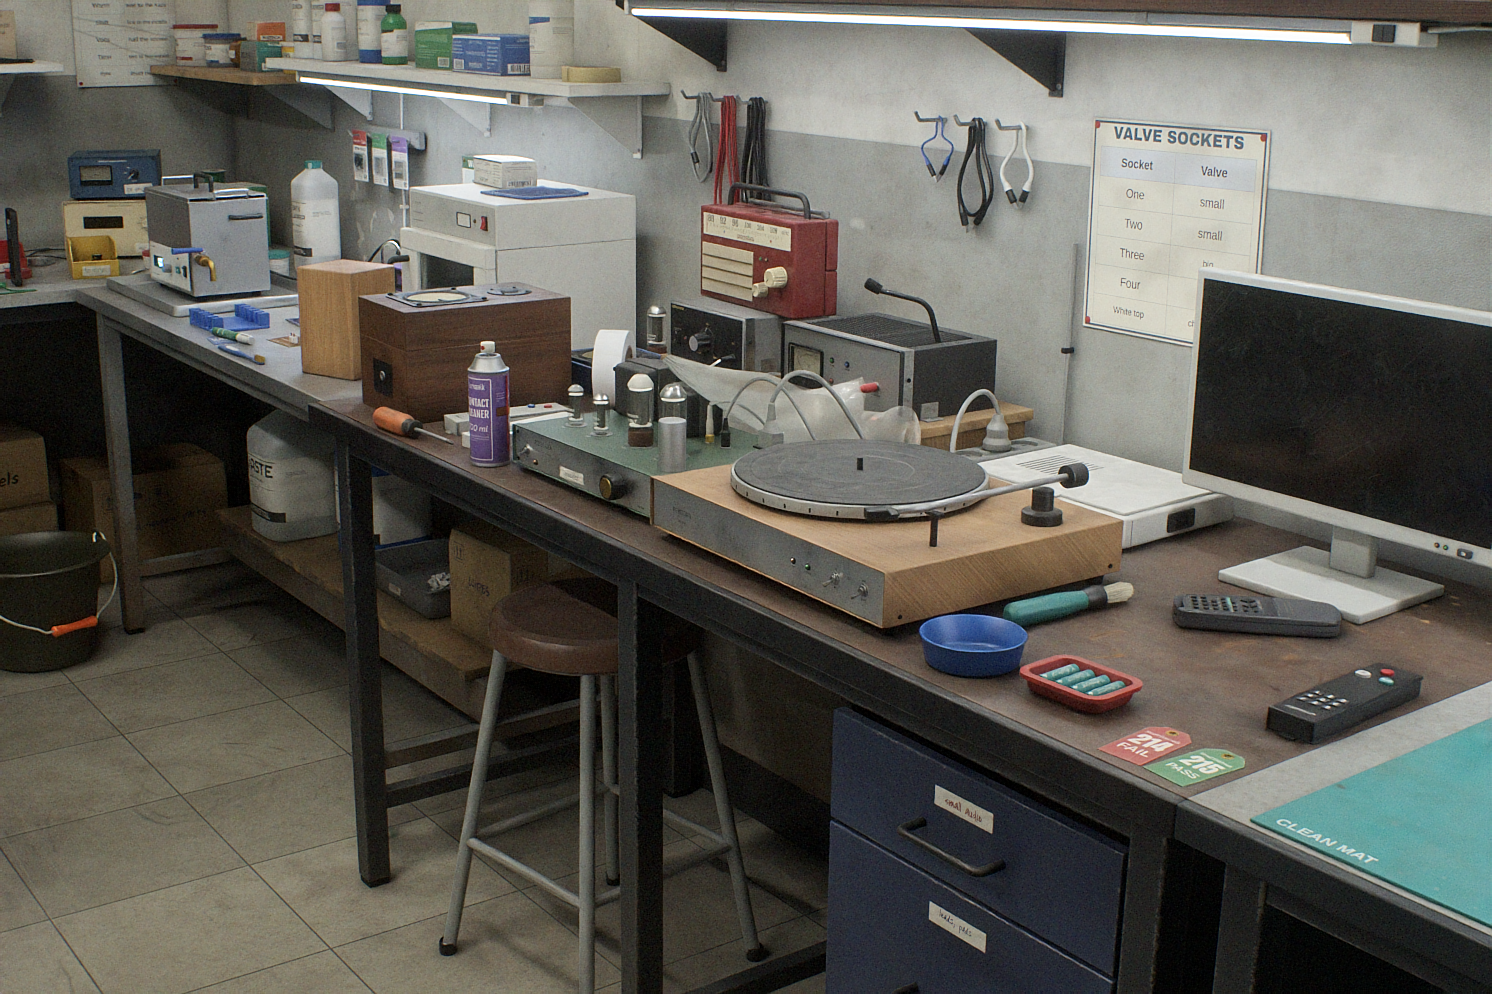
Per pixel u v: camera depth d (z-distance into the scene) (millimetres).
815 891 2927
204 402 4806
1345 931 1341
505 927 2799
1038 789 1593
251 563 3989
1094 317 2347
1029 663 1708
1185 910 1512
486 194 3061
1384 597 1871
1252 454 1970
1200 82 2152
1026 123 2394
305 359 3019
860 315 2575
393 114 3911
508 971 2672
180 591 4320
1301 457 1919
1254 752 1512
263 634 4044
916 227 2602
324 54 3755
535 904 2871
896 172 2619
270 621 4127
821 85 2726
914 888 1776
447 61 3399
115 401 3883
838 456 2081
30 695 3672
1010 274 2463
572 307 3051
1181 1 1835
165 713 3596
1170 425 2273
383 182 3904
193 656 3904
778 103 2817
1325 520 1908
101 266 3988
